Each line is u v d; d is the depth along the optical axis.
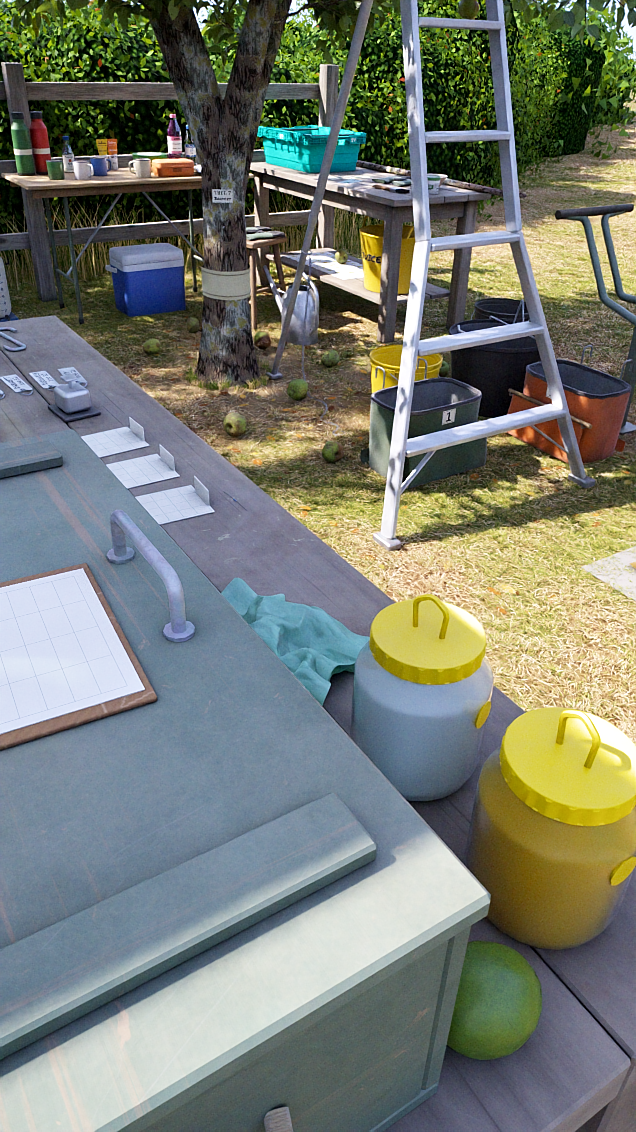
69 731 0.459
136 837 0.398
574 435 2.855
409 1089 0.448
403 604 0.657
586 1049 0.500
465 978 0.477
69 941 0.339
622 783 0.501
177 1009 0.328
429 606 0.656
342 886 0.378
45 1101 0.298
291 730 0.464
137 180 4.203
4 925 0.357
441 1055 0.450
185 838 0.399
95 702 0.472
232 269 3.485
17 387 1.426
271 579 0.933
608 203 8.539
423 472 2.864
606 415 3.004
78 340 1.665
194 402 3.549
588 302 5.088
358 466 3.015
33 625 0.533
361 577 0.942
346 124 6.314
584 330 4.574
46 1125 0.292
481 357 3.303
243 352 3.673
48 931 0.342
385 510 2.542
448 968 0.397
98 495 0.699
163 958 0.335
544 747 0.525
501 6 2.359
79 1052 0.313
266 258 5.210
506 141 2.480
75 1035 0.318
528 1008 0.472
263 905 0.357
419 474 2.856
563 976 0.540
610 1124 0.647
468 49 6.918
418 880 0.382
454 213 4.178
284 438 3.221
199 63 3.073
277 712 0.476
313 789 0.427
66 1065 0.309
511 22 7.904
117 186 4.196
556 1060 0.494
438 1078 0.465
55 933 0.342
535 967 0.544
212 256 3.486
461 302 4.453
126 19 2.998
